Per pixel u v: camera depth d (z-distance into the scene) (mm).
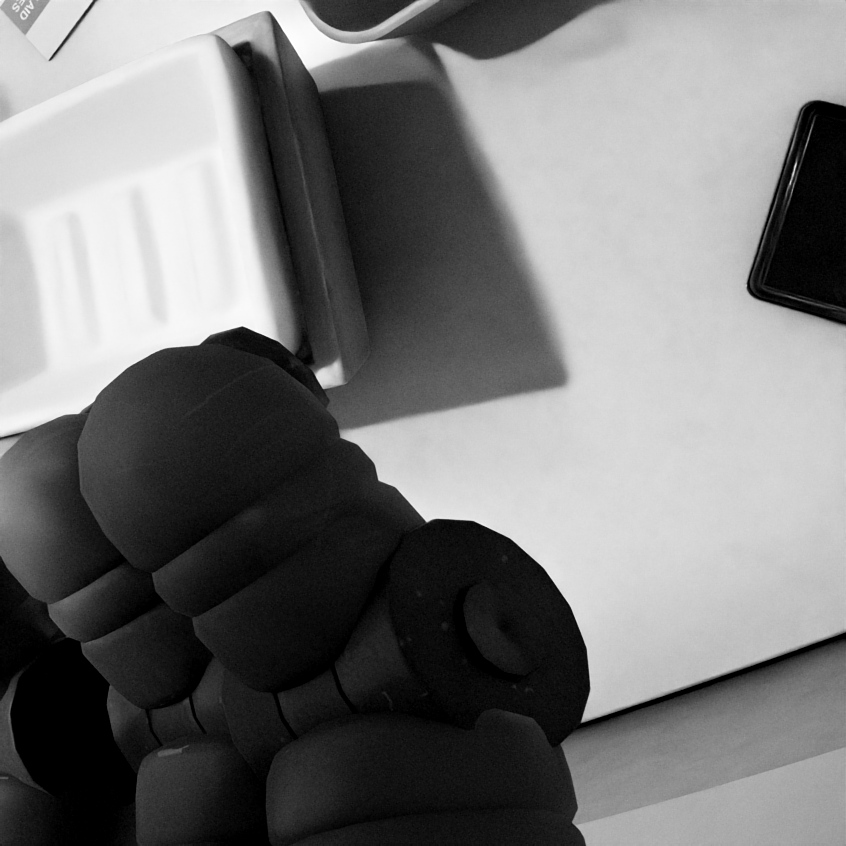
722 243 254
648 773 254
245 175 239
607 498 282
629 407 274
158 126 268
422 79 274
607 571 288
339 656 55
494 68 265
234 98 240
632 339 269
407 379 297
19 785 72
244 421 55
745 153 246
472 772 50
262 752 59
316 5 249
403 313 293
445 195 279
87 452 56
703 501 272
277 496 54
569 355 277
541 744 54
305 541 55
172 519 54
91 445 56
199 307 280
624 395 274
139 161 282
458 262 283
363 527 56
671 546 279
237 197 239
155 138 273
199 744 67
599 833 183
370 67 279
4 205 302
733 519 270
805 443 258
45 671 75
